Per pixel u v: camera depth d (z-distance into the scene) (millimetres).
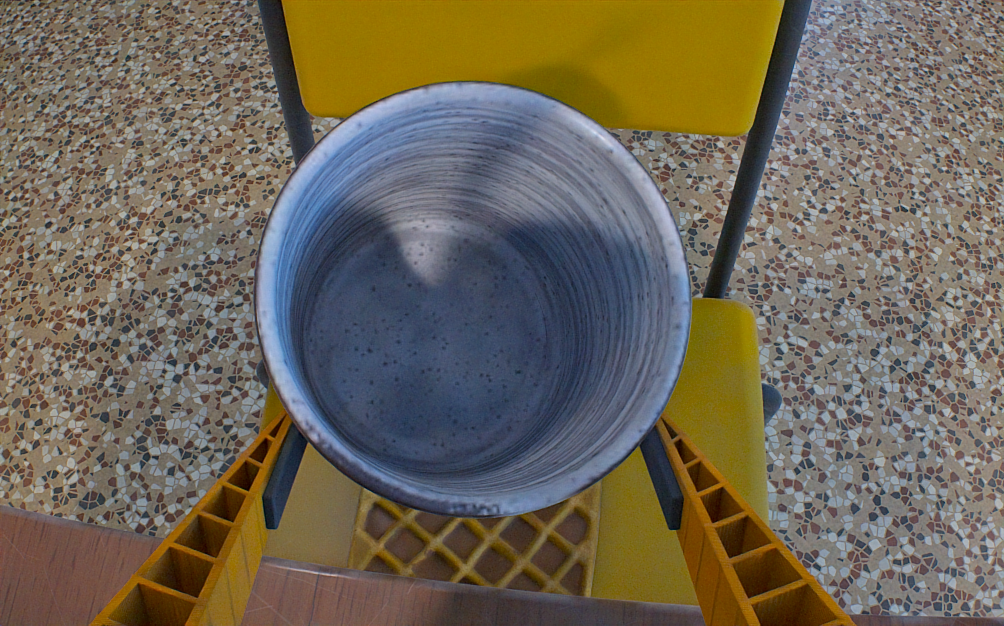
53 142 1419
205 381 1181
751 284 1243
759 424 641
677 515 141
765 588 123
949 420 1127
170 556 119
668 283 153
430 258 238
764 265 1259
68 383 1182
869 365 1173
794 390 1157
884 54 1491
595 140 153
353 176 169
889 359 1177
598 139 152
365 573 311
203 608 105
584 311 209
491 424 234
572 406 200
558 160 169
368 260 234
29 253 1300
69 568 309
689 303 151
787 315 1216
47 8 1616
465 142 174
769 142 572
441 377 234
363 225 220
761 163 587
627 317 177
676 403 647
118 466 1118
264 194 1342
